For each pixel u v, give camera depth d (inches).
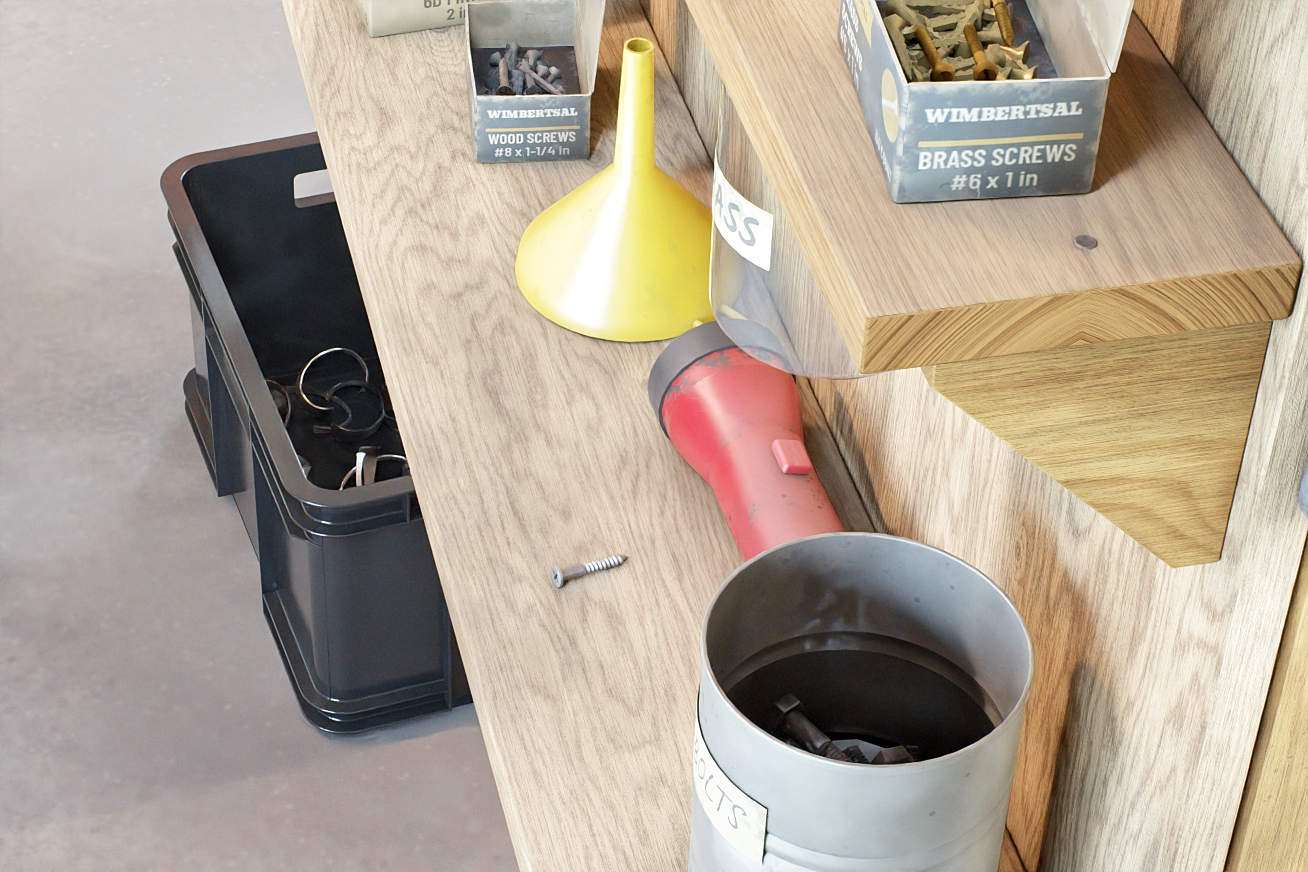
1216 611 31.78
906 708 37.99
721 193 34.96
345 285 93.55
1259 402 29.93
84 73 108.76
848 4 30.26
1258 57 28.87
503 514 44.44
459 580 43.30
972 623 36.32
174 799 81.61
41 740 83.13
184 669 85.46
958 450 40.00
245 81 108.72
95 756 82.74
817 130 29.78
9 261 99.94
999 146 28.50
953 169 28.62
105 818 80.99
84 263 100.00
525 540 44.02
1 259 100.01
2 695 84.42
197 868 79.74
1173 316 28.42
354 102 52.68
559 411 46.33
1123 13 27.79
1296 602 31.64
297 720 84.07
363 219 50.01
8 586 87.85
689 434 44.00
